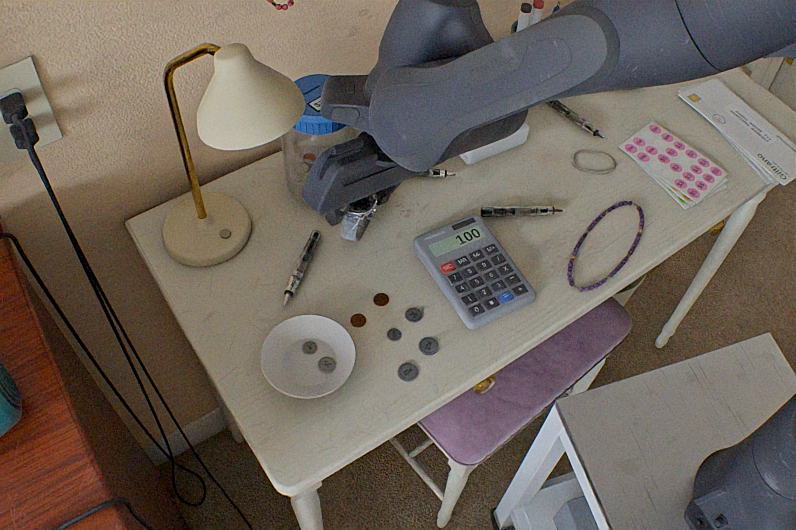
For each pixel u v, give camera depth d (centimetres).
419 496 145.3
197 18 78.3
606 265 89.2
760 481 72.3
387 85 61.9
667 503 84.2
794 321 174.6
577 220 93.7
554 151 101.6
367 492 145.5
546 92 53.3
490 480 147.8
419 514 142.9
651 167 100.1
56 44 69.6
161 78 81.4
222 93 61.6
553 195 96.3
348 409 76.2
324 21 90.1
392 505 143.9
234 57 60.2
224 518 140.7
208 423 146.8
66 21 68.4
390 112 61.6
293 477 71.2
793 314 176.0
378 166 82.4
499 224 92.7
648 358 167.0
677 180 98.7
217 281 85.8
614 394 93.6
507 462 150.3
